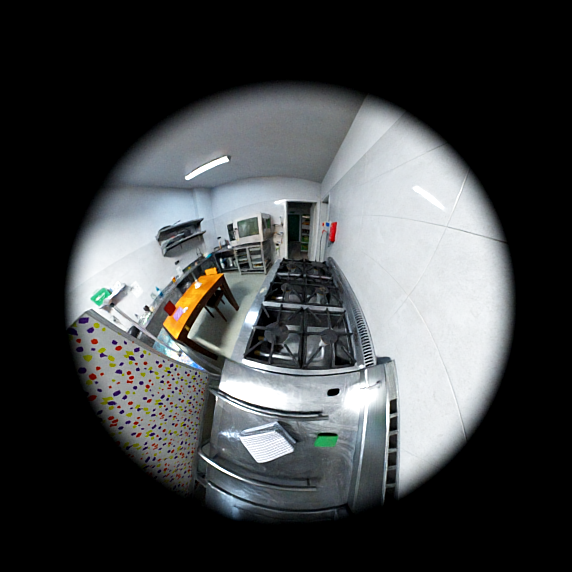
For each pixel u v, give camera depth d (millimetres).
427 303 83
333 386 282
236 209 1606
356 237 541
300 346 437
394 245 207
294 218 4702
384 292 335
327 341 450
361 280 564
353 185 253
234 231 1537
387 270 298
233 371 323
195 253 1704
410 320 158
